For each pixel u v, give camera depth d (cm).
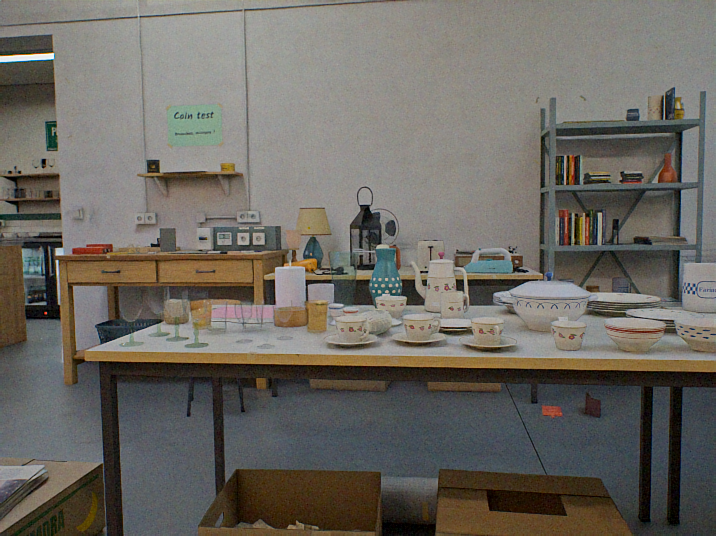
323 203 422.5
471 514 159.5
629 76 389.3
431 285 193.7
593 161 396.1
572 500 167.6
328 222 423.0
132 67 434.0
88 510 190.5
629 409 319.4
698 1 380.5
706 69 382.8
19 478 177.2
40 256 651.1
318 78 416.5
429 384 358.5
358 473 190.0
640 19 385.9
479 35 400.0
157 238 425.0
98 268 377.3
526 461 252.3
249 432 292.6
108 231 445.8
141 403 343.2
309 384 378.6
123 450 271.4
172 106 432.0
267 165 425.9
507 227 406.7
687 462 248.9
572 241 370.9
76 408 335.5
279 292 194.0
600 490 172.6
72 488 182.6
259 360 136.0
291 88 419.5
